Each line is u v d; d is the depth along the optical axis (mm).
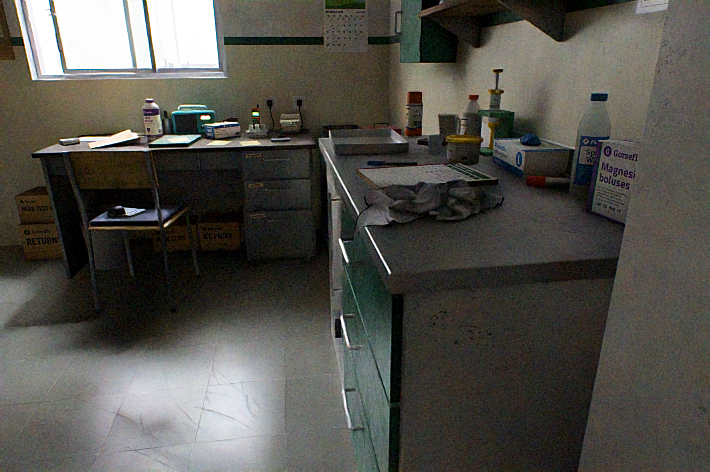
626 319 482
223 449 1545
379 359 861
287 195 2792
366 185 1156
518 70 1508
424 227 857
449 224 872
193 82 3143
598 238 797
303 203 2822
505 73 1596
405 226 864
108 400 1776
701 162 385
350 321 1272
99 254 2869
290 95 3259
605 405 523
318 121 3344
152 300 2529
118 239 2887
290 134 3077
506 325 744
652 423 455
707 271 385
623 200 844
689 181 398
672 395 429
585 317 761
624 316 485
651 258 444
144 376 1912
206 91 3173
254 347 2101
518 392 792
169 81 3120
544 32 1251
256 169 2716
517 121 1533
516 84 1525
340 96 3309
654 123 432
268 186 2758
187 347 2105
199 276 2788
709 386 390
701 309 393
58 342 2152
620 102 1062
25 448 1557
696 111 387
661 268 433
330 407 1730
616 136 1080
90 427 1645
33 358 2036
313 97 3285
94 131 3155
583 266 716
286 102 3270
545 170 1200
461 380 766
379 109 3377
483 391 780
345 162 1427
